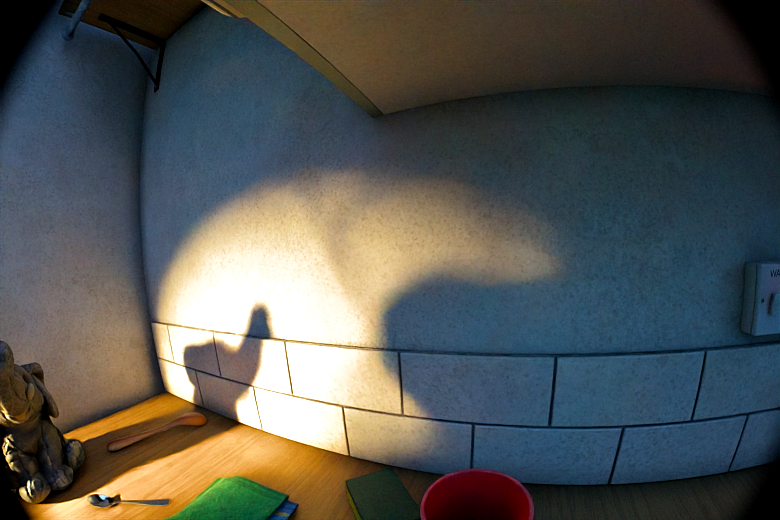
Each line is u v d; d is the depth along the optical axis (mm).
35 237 385
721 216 229
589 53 211
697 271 248
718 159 222
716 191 228
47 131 380
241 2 146
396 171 371
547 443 325
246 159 465
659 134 249
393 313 394
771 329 189
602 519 247
